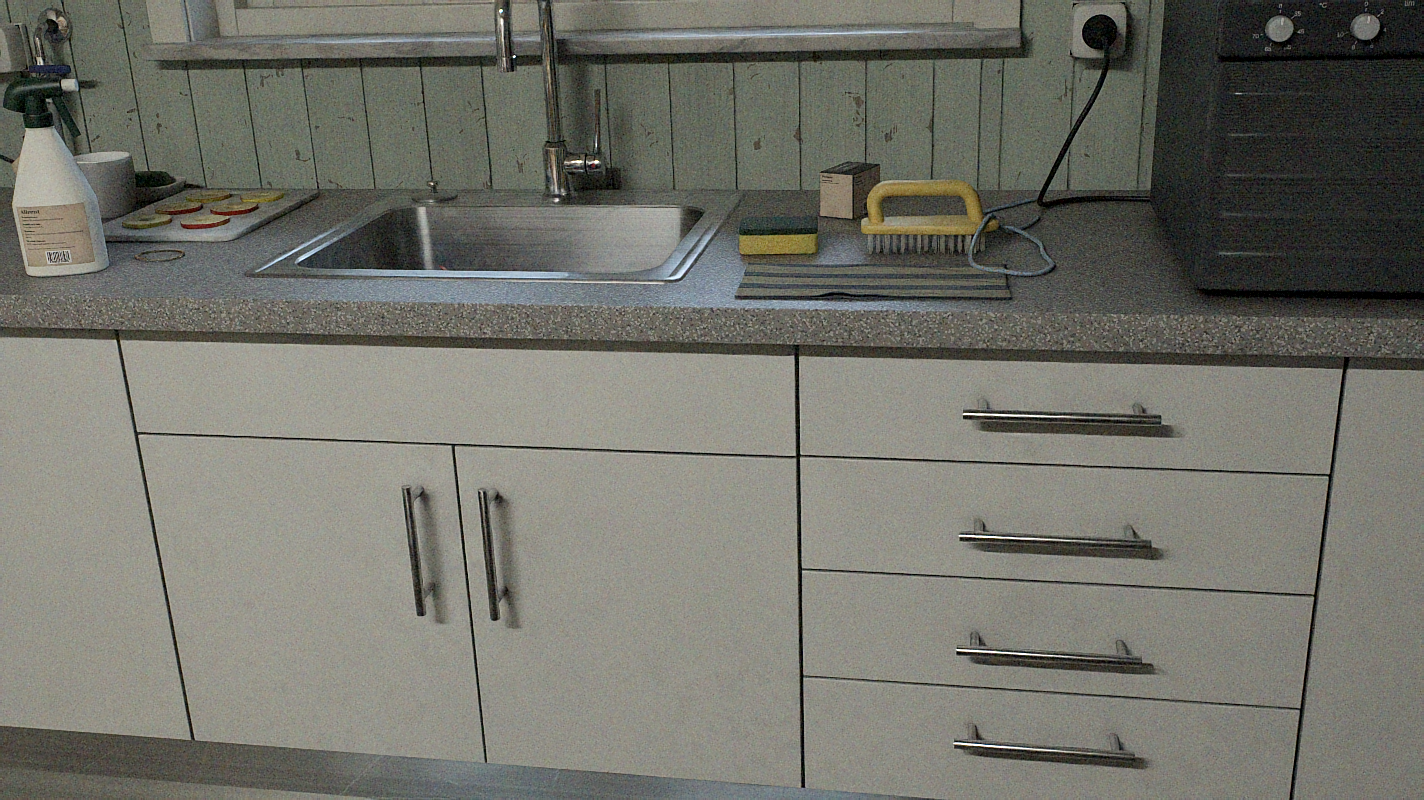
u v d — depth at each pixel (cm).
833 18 204.5
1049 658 155.1
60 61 220.2
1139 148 195.8
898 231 165.6
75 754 20.6
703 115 204.7
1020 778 166.0
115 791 20.0
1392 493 146.3
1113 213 183.1
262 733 184.3
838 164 203.6
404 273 165.7
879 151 202.0
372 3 220.9
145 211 201.6
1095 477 151.6
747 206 195.1
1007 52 194.2
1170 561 153.3
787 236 168.0
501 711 176.2
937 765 167.5
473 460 164.7
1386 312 138.5
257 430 168.6
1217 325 139.7
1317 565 150.5
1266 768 159.8
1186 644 156.3
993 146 198.9
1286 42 133.1
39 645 185.9
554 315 152.2
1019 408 150.5
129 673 184.8
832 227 181.3
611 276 161.1
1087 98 194.3
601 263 200.6
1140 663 153.3
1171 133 162.6
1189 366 145.6
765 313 147.7
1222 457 148.3
